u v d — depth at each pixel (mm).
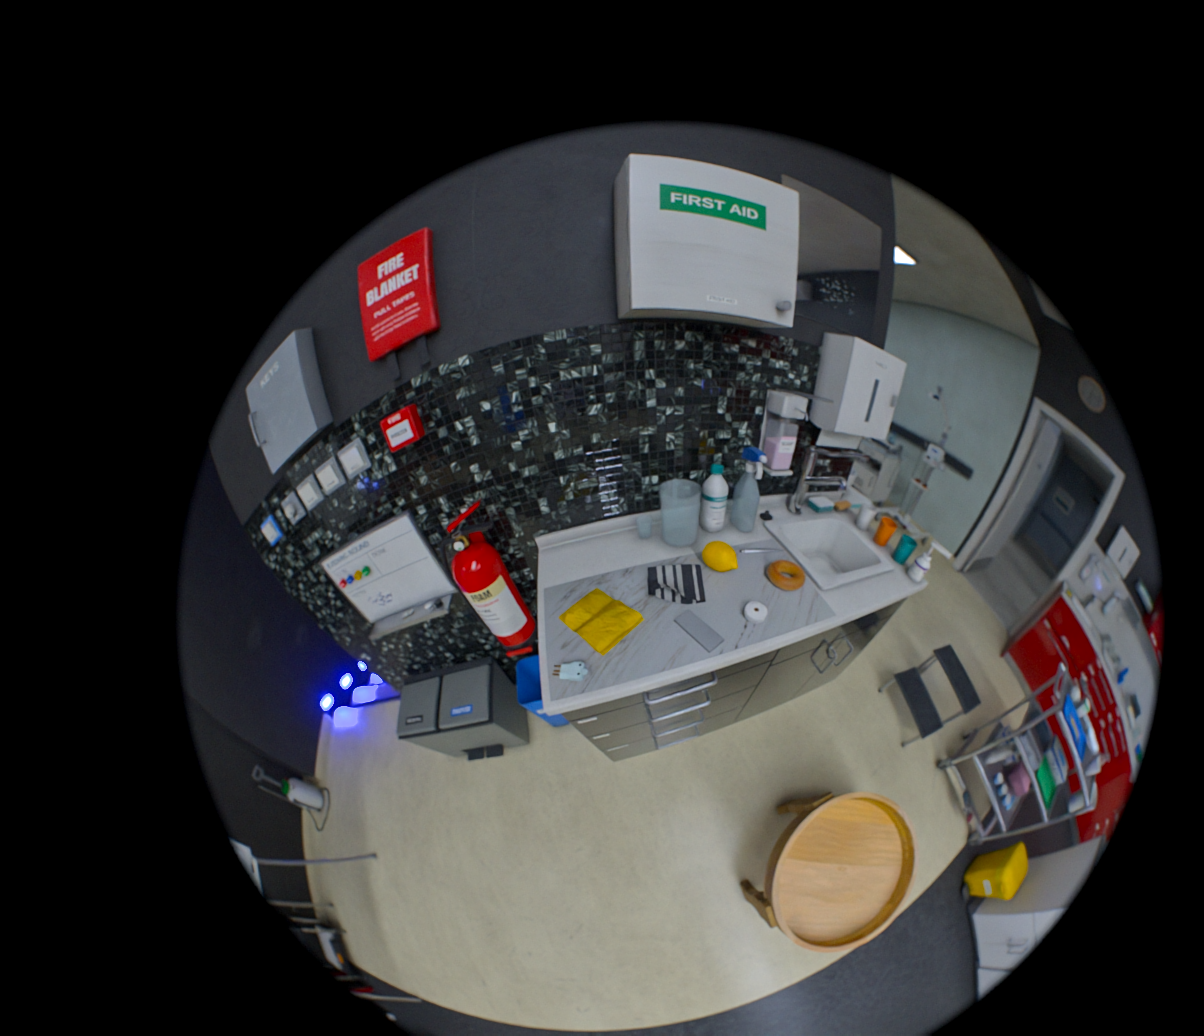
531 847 907
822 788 1072
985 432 1220
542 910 715
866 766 1108
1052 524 2366
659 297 304
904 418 2073
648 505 823
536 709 1064
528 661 1148
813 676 1070
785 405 590
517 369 420
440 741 923
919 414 1863
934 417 1705
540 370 442
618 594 668
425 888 631
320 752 850
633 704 662
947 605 1792
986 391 969
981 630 1605
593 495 740
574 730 1285
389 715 1218
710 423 670
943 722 1005
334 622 613
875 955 429
